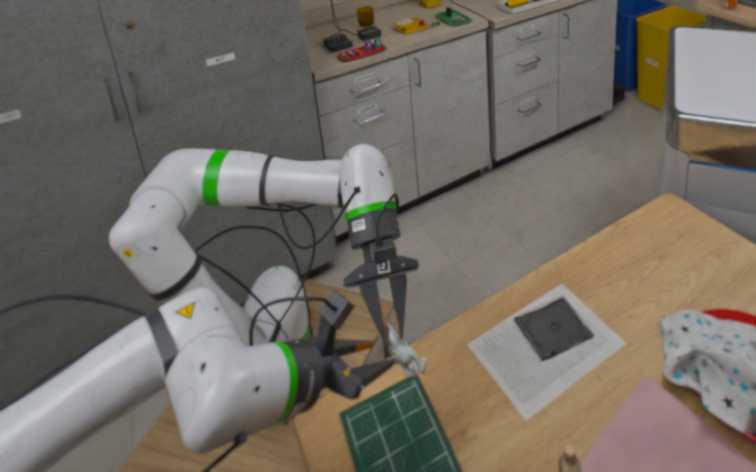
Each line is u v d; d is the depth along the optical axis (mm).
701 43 2270
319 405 1279
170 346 884
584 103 3391
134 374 868
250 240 2299
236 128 2144
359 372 998
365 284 1149
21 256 1882
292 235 2398
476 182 3125
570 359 1346
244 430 847
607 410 1241
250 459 1358
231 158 1354
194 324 907
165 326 905
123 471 1383
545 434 1203
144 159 1997
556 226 2802
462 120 2907
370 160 1228
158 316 918
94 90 1857
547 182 3100
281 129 2243
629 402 1252
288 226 2376
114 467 1988
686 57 2167
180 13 1933
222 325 918
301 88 2242
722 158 1815
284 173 1345
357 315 1678
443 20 2801
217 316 930
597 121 3612
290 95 2225
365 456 1182
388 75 2592
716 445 1185
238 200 1333
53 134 1829
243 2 2034
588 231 2763
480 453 1177
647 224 1726
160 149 2017
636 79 3937
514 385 1296
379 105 2609
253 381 858
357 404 1273
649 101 3759
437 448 1186
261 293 1450
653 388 1277
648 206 1796
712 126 1790
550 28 3075
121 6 1834
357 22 2852
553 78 3191
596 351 1361
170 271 1197
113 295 2067
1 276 1873
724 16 2817
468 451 1181
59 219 1906
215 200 1332
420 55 2659
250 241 2300
